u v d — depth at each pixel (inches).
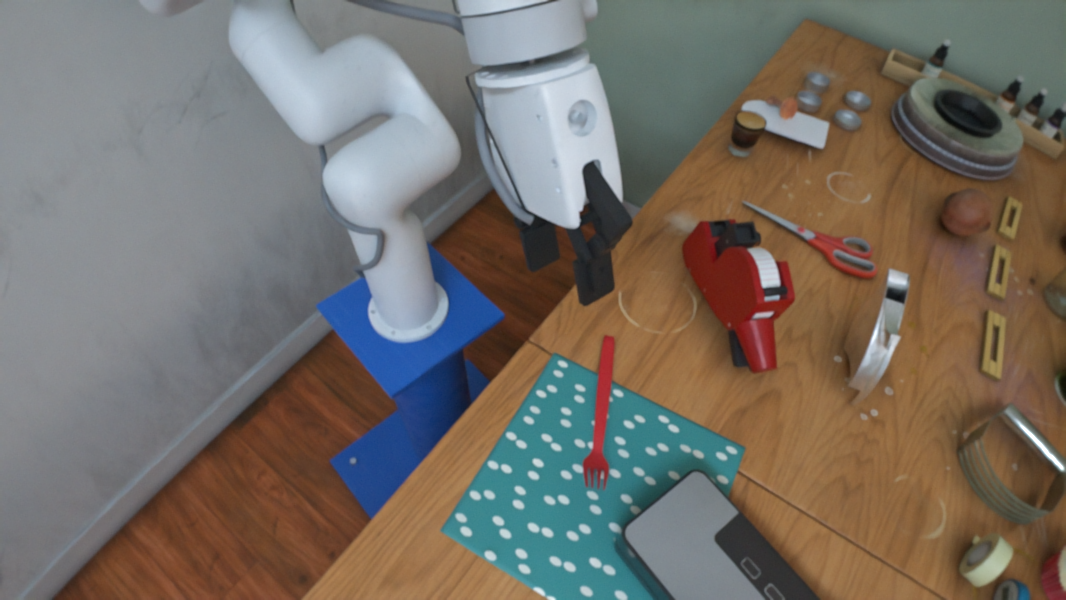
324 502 55.57
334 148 53.97
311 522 54.32
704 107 60.12
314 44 23.11
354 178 22.95
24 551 43.19
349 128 24.50
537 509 21.16
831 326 26.61
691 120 62.27
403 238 26.33
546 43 11.88
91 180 35.44
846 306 27.37
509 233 78.41
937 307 27.50
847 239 29.62
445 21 13.16
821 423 23.53
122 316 42.86
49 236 34.60
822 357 25.54
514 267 74.69
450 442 22.69
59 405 41.14
